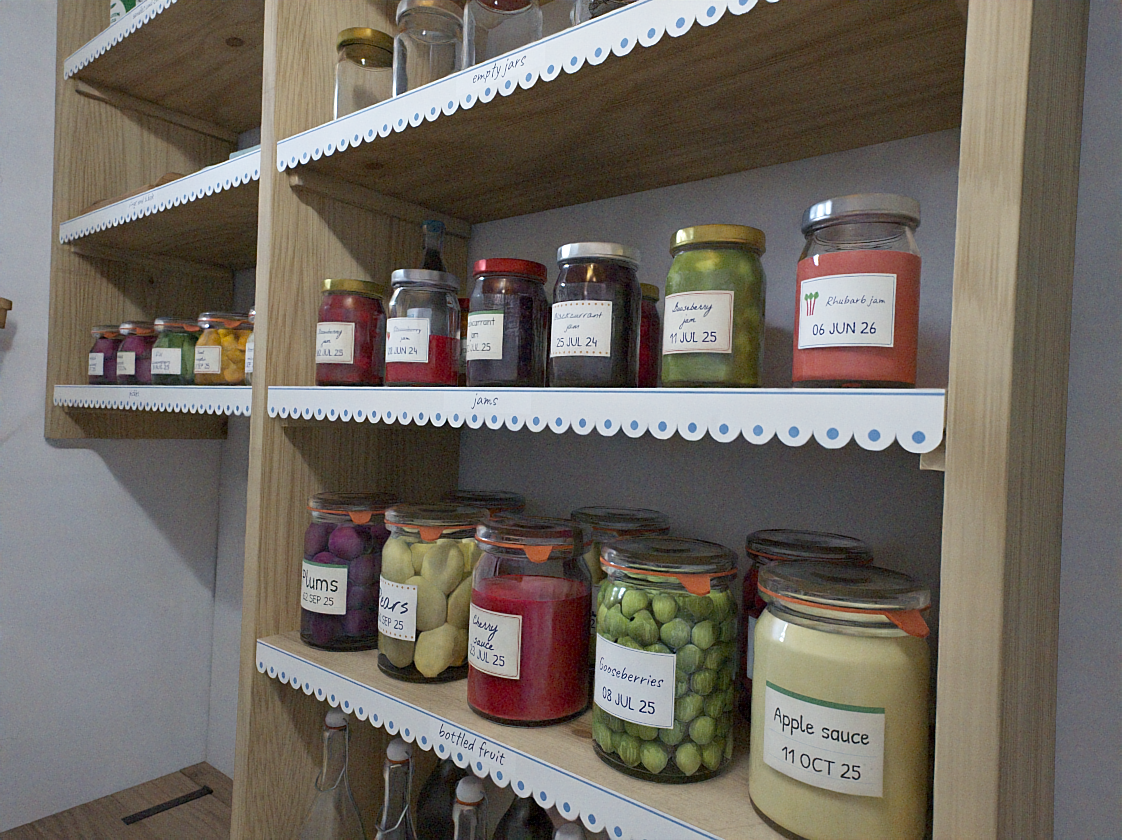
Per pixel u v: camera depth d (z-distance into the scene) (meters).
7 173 1.201
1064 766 0.594
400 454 0.955
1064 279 0.538
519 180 0.831
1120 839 0.572
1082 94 0.582
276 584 0.825
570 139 0.705
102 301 1.283
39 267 1.237
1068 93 0.504
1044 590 0.503
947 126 0.646
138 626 1.377
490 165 0.786
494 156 0.759
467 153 0.754
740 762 0.557
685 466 0.814
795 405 0.432
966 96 0.378
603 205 0.894
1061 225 0.507
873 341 0.438
